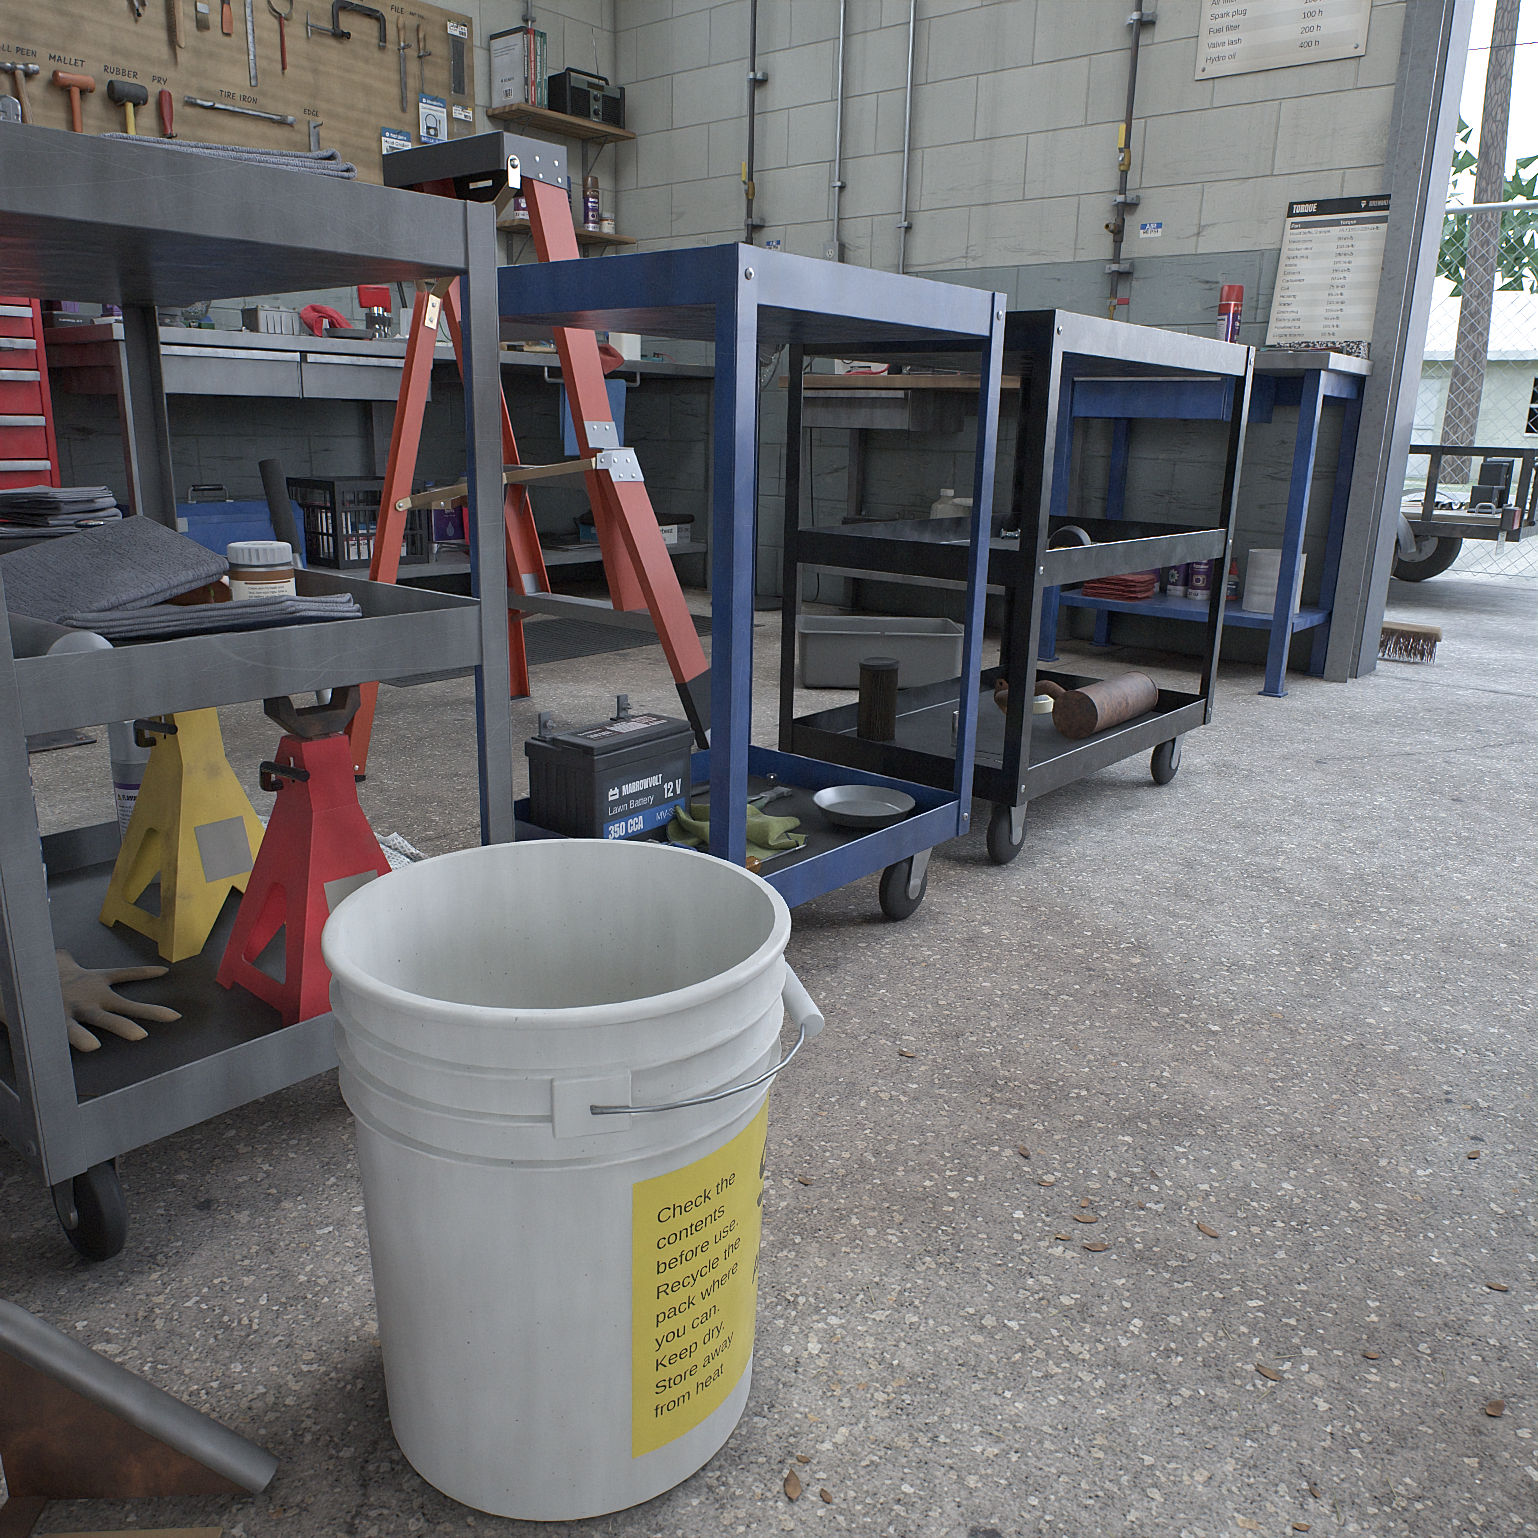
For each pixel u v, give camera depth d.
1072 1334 0.961
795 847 1.666
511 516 2.767
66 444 3.752
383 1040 0.710
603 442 2.473
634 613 2.601
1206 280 3.710
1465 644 4.329
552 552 4.625
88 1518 0.775
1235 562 3.716
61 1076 0.905
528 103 4.536
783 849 1.673
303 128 4.104
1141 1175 1.171
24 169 0.779
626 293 1.308
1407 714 3.186
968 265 4.207
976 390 4.011
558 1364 0.744
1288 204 3.522
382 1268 0.784
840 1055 1.383
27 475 3.229
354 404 4.462
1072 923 1.771
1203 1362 0.934
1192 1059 1.392
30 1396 0.764
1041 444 1.761
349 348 3.610
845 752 2.103
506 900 0.939
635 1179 0.720
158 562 1.198
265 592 1.222
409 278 1.117
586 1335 0.741
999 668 2.751
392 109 4.334
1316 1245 1.074
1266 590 3.493
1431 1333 0.969
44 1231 1.048
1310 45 3.401
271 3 3.920
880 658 2.240
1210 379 3.284
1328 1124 1.265
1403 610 5.162
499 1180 0.705
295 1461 0.824
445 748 2.621
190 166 0.856
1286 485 3.675
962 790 1.743
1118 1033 1.449
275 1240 1.046
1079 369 2.217
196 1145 1.179
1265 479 3.711
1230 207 3.626
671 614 2.563
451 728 2.791
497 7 4.592
